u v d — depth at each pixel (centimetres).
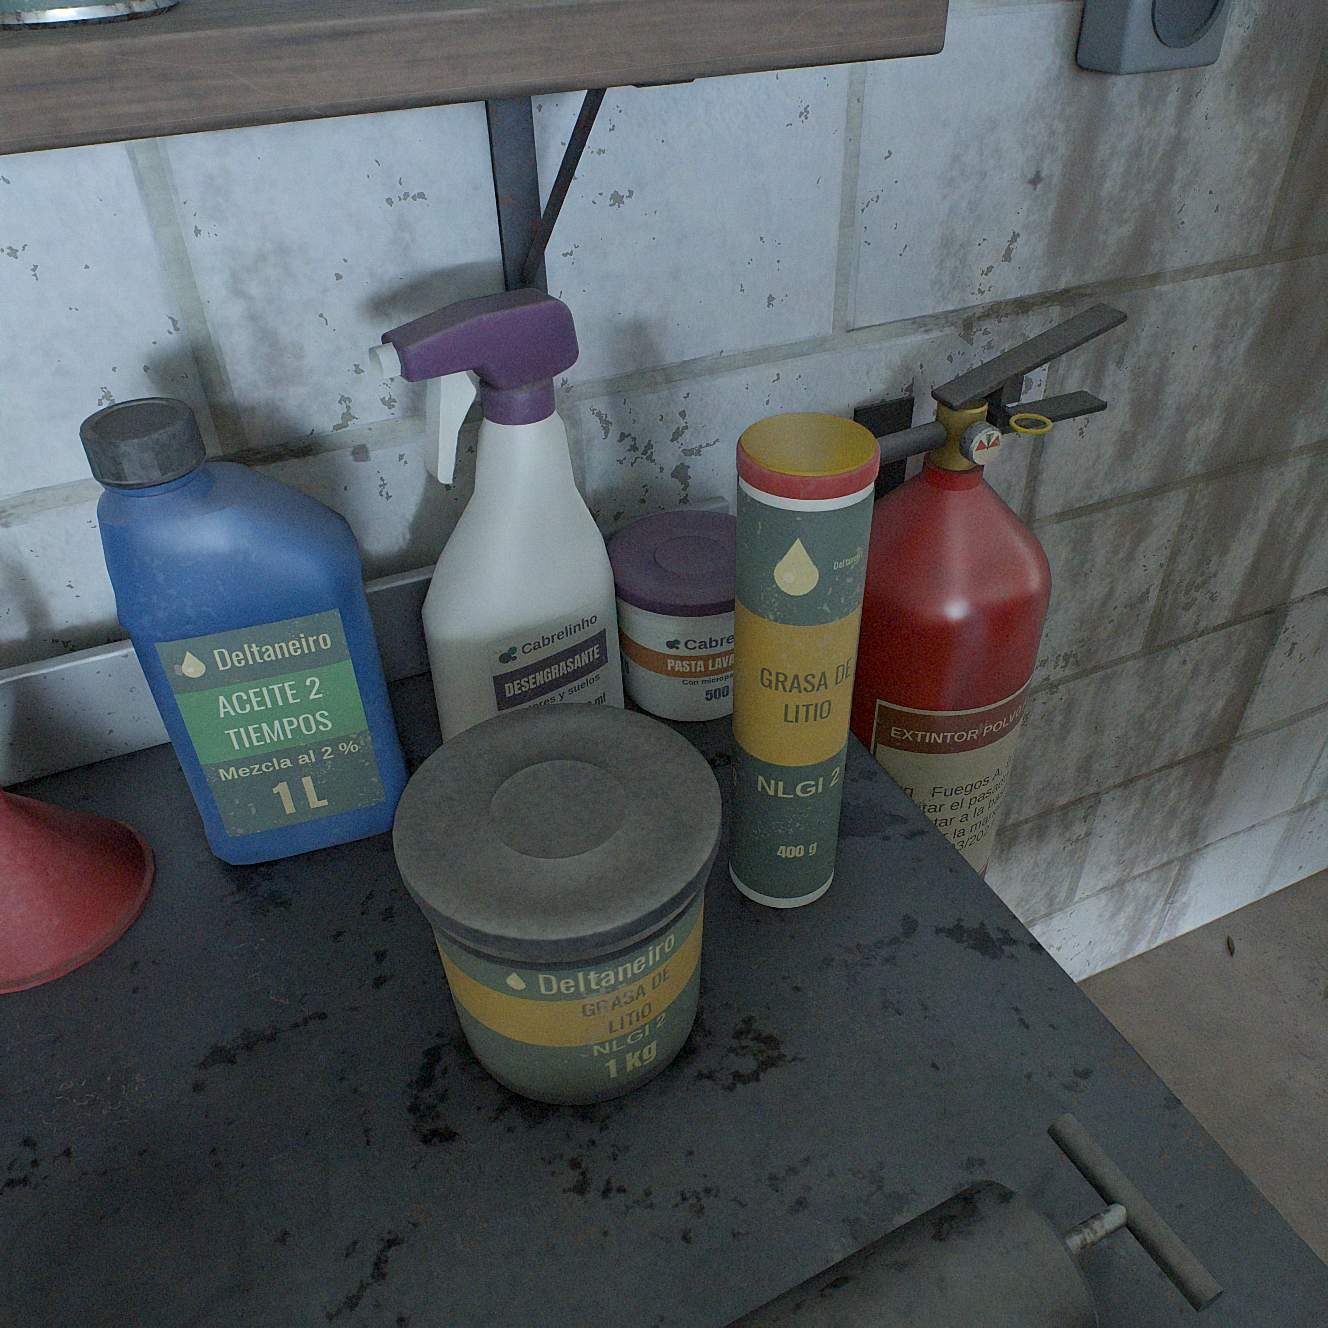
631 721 45.2
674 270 65.9
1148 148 75.3
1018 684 76.3
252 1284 39.4
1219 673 118.7
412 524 68.1
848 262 71.0
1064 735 112.7
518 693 56.4
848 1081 45.4
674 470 74.0
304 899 53.9
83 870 51.8
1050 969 49.6
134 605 45.5
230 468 47.4
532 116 56.8
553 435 51.3
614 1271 39.5
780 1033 47.3
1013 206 73.4
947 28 64.4
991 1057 46.1
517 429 50.4
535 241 57.0
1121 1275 39.0
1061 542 95.2
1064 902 134.5
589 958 37.9
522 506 52.1
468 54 33.1
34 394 55.1
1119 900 139.9
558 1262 39.8
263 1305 38.8
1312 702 131.9
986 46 66.1
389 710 53.9
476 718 56.7
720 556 61.8
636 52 35.1
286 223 55.5
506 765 43.6
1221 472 99.7
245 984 49.9
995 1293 33.1
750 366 72.3
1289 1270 38.9
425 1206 41.6
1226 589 110.1
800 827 49.4
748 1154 43.0
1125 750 119.6
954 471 71.0
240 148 52.8
